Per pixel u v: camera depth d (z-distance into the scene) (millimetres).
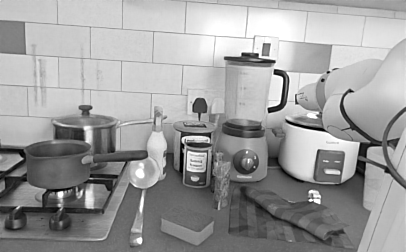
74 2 1023
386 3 1000
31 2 1014
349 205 815
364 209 798
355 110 393
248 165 858
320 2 1057
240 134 888
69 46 1049
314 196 792
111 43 1056
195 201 778
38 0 1014
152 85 1093
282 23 1084
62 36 1041
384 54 1131
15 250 548
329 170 855
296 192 873
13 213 597
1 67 1046
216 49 1085
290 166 934
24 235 584
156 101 1105
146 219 679
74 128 848
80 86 1077
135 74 1082
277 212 698
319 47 1109
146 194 798
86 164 732
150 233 628
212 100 1081
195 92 1072
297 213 678
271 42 1083
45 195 664
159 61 1079
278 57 1106
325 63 1122
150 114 1114
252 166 888
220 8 1060
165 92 1101
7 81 1056
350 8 1091
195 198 794
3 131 1087
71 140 801
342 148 876
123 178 875
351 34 1109
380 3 1006
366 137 406
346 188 926
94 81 1077
